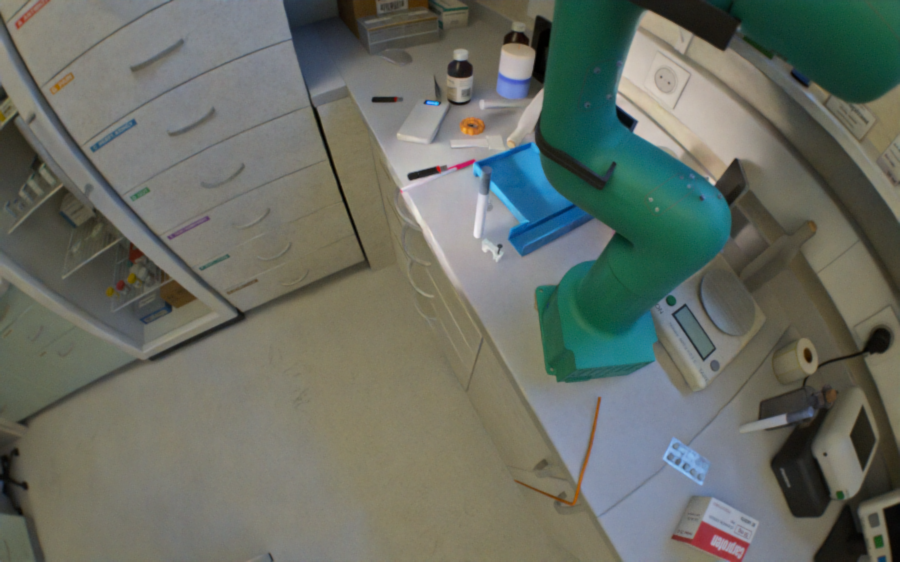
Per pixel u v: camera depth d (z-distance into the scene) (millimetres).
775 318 469
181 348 1261
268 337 1328
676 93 508
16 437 733
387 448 1143
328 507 1012
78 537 636
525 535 993
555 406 402
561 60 167
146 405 1101
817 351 415
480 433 1187
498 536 992
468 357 819
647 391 411
